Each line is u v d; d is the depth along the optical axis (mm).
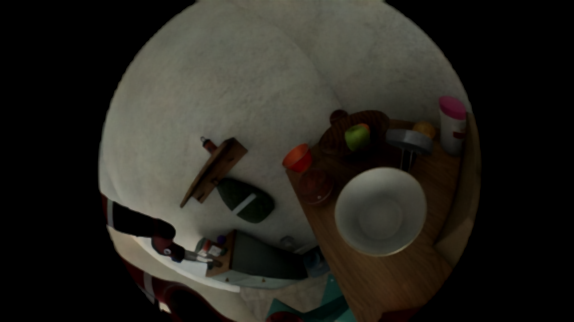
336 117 433
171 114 326
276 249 833
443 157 96
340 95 455
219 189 495
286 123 499
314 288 666
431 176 114
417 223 77
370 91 294
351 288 105
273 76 397
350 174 288
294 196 682
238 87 383
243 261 512
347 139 287
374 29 78
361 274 115
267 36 293
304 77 424
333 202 266
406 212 117
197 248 510
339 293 512
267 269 588
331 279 652
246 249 606
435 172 108
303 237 903
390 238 115
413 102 168
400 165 190
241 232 715
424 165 138
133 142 246
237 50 299
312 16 143
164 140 358
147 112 245
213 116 405
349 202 194
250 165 539
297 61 383
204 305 71
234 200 531
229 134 457
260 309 642
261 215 595
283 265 727
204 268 900
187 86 303
